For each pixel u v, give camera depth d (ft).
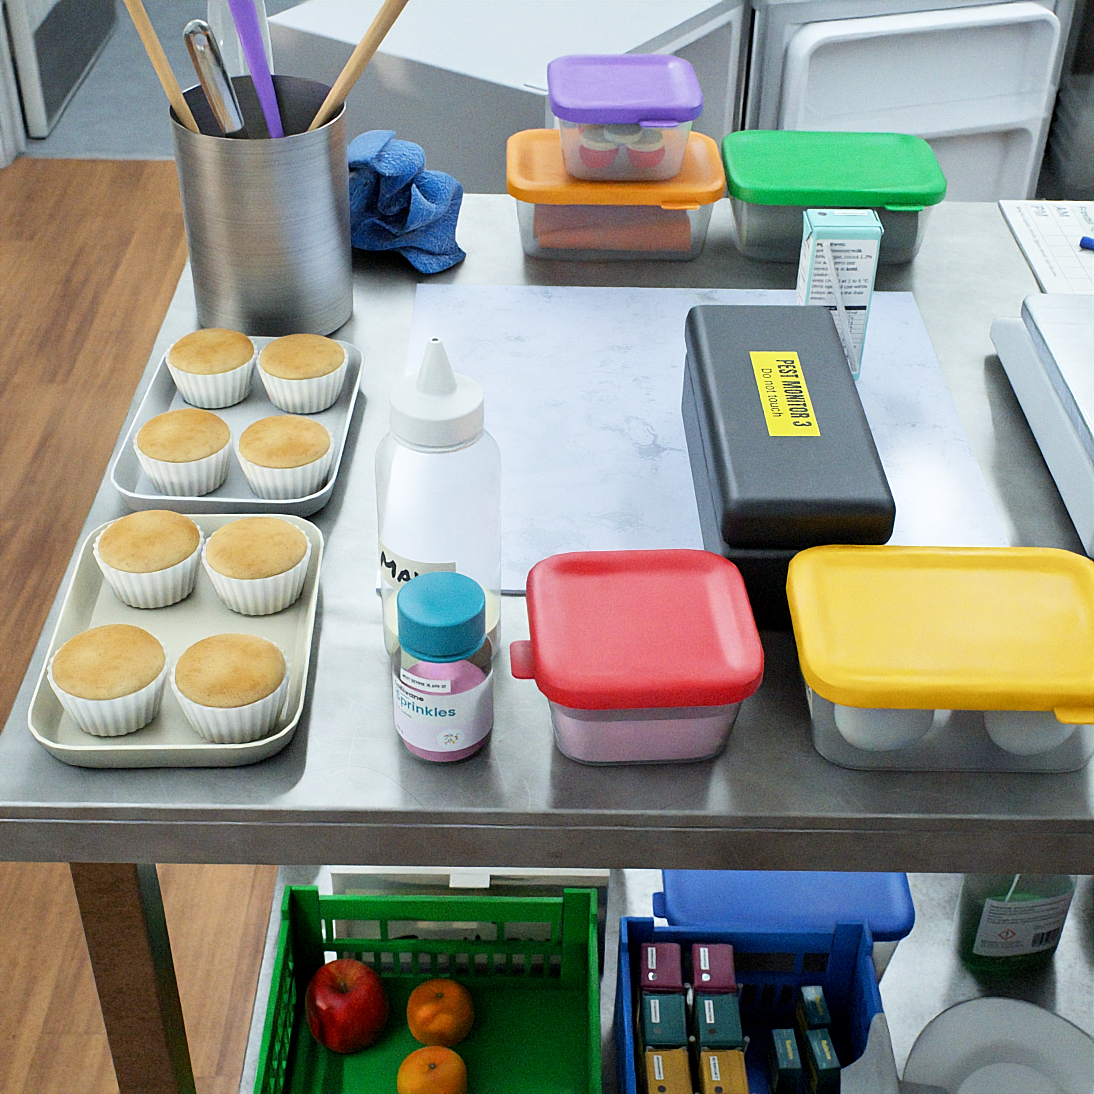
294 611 3.181
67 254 10.923
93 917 3.079
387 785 2.817
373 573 3.300
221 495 3.495
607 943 5.259
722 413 3.248
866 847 2.832
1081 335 3.596
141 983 3.192
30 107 12.290
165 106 13.045
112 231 11.215
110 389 9.539
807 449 3.147
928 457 3.665
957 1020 4.909
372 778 2.830
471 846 2.830
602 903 4.984
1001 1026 4.902
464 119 6.119
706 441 3.248
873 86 7.202
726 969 4.663
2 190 11.714
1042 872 2.869
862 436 3.188
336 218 3.933
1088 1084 4.752
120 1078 3.370
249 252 3.865
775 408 3.264
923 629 2.835
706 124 7.202
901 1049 4.953
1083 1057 4.816
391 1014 4.997
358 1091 4.776
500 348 4.027
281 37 6.439
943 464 3.643
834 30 6.857
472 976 5.050
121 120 12.796
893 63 7.168
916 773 2.864
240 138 3.719
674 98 4.223
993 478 3.619
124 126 12.700
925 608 2.882
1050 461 3.563
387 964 5.151
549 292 4.269
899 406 3.840
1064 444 3.472
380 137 4.376
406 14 6.515
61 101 12.779
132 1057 3.329
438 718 2.775
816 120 7.207
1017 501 3.549
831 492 3.030
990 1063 4.840
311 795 2.794
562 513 3.463
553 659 2.757
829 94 7.153
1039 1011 4.937
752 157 4.473
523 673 2.773
